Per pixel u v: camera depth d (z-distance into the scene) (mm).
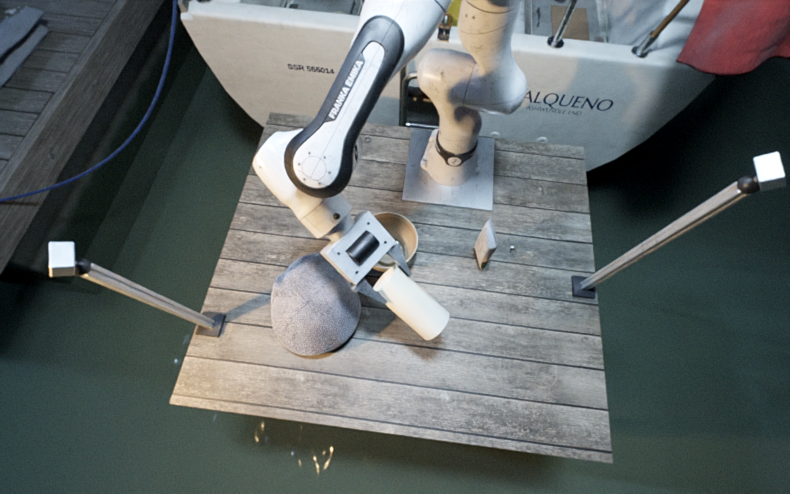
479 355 942
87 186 1966
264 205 1100
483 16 663
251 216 1084
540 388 914
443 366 929
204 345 936
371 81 479
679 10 1107
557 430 877
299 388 901
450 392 905
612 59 1287
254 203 1102
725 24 893
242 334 949
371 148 1192
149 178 2407
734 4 877
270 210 1094
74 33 1796
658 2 1350
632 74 1327
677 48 1311
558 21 1691
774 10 793
